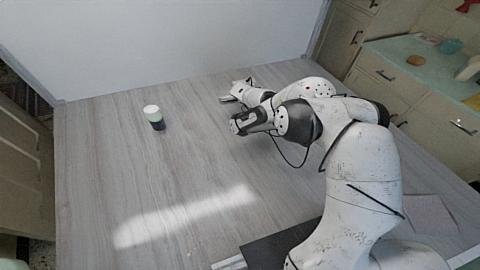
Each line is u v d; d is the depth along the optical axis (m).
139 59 1.111
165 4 0.941
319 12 1.224
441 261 0.371
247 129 0.769
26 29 0.854
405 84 1.351
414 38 1.534
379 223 0.345
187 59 1.204
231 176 0.921
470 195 0.887
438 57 1.398
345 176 0.364
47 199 1.417
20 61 0.940
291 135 0.434
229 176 0.921
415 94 1.322
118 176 0.911
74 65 1.028
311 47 1.393
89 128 1.065
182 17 1.009
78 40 0.946
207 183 0.900
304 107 0.421
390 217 0.347
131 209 0.828
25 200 1.248
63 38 0.921
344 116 0.422
